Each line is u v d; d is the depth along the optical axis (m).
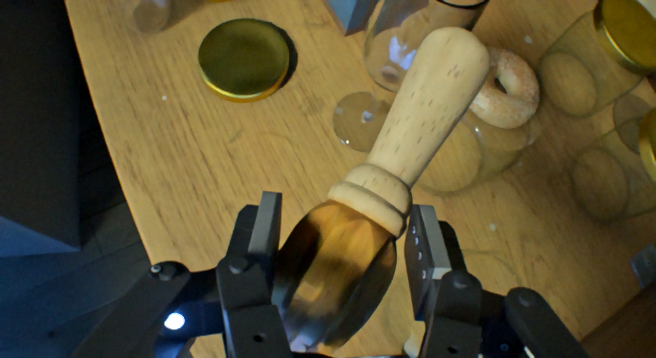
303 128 0.428
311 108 0.435
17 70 0.807
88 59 0.416
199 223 0.393
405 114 0.174
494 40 0.487
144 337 0.105
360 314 0.161
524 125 0.464
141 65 0.422
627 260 0.443
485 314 0.128
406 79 0.182
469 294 0.128
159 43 0.431
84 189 1.157
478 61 0.176
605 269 0.437
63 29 1.081
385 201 0.163
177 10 0.442
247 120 0.423
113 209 1.156
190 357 1.091
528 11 0.507
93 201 1.153
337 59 0.452
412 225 0.168
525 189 0.445
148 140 0.405
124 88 0.414
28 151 0.851
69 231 1.050
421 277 0.147
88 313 1.078
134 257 1.133
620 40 0.368
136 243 1.143
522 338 0.119
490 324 0.127
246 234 0.150
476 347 0.105
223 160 0.410
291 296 0.154
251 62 0.425
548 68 0.489
